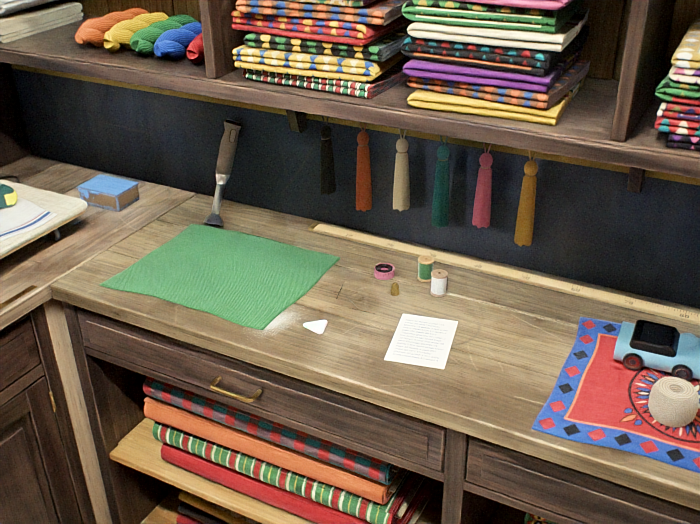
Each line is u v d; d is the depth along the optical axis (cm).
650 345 130.9
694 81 105.7
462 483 133.1
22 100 213.8
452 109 123.6
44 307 163.6
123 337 158.9
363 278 160.6
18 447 165.9
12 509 168.3
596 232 153.1
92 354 167.7
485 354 137.8
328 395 138.9
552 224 156.7
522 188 150.6
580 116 122.0
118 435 186.4
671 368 129.7
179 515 197.8
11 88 210.5
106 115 201.4
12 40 167.0
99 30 160.0
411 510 160.6
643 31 104.7
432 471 135.4
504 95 119.8
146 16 162.2
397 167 161.0
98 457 184.8
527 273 160.0
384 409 134.3
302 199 183.6
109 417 180.6
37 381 166.3
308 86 134.9
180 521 197.1
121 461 182.4
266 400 146.7
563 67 124.0
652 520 117.4
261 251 170.7
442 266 164.4
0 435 161.4
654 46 117.1
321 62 131.5
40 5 178.3
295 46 133.4
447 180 157.9
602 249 154.1
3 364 156.5
